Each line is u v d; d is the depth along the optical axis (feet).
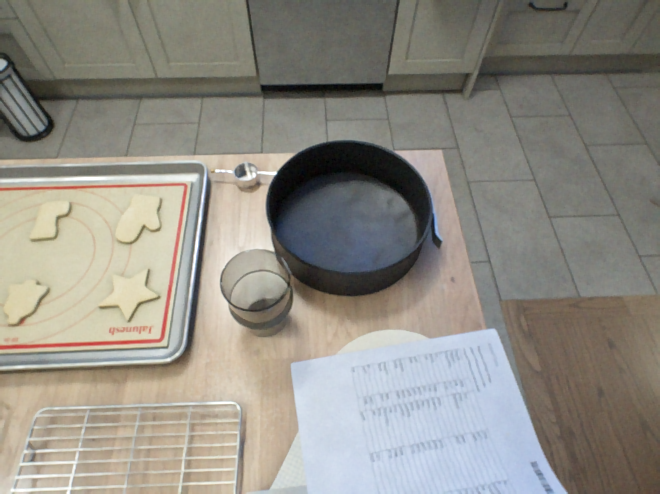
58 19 5.709
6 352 1.799
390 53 6.440
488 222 5.869
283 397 1.747
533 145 6.641
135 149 6.421
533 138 6.720
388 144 6.585
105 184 2.271
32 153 6.336
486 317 5.148
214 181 2.320
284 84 6.722
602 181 6.300
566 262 5.573
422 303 1.975
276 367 1.809
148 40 5.997
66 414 1.634
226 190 2.290
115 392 1.742
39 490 1.505
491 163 6.430
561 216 5.952
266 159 2.410
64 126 6.634
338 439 1.663
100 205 2.200
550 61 7.369
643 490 4.236
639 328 5.117
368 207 2.240
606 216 5.965
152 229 2.111
